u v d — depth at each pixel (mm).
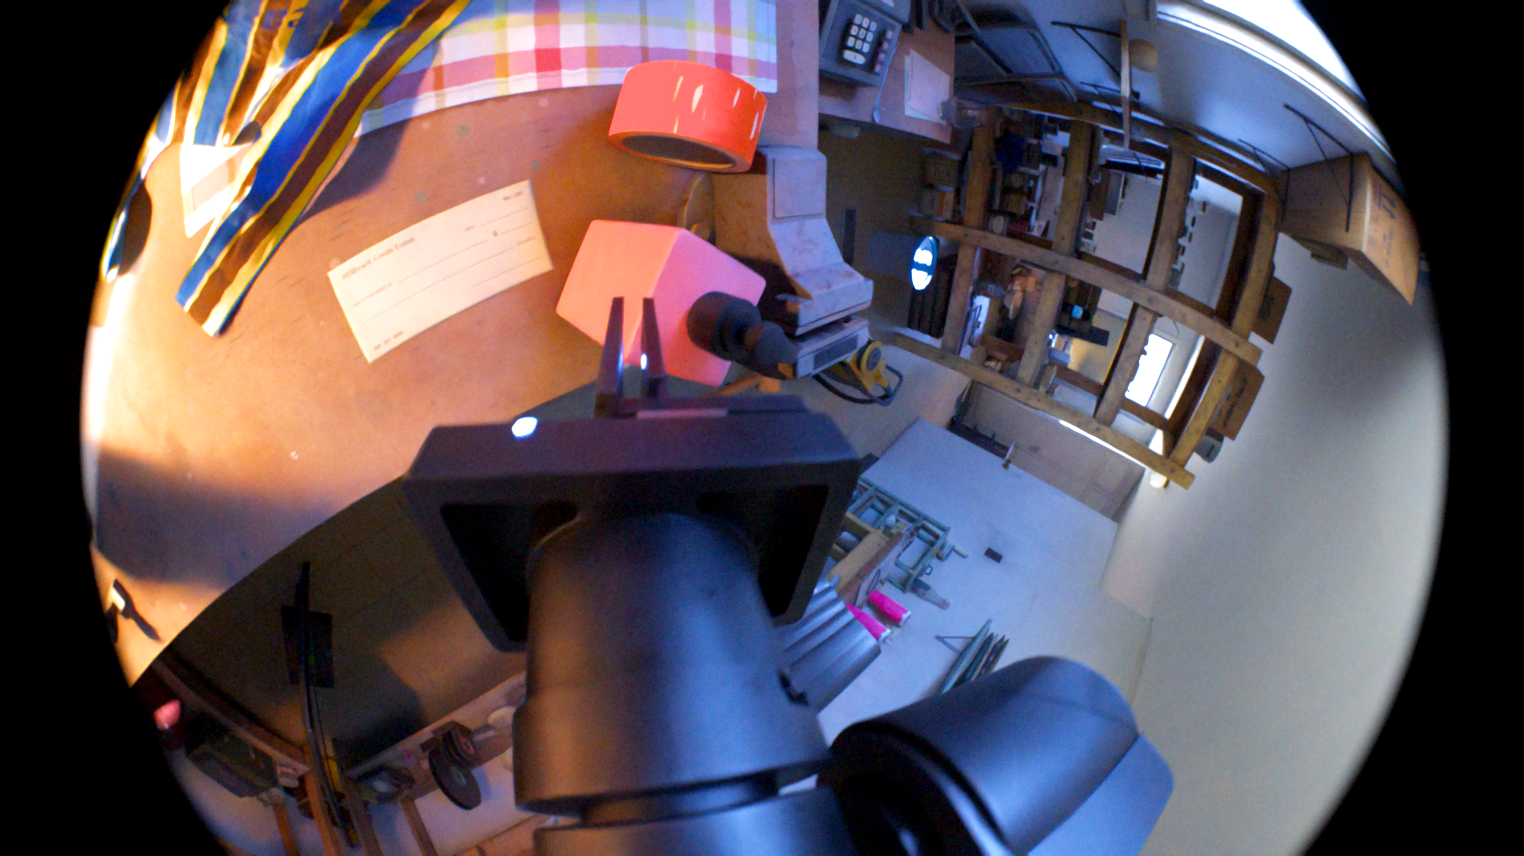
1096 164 1297
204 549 90
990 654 1586
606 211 269
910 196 2010
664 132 191
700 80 179
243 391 114
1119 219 3025
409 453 232
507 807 1111
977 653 1617
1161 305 1265
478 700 1128
